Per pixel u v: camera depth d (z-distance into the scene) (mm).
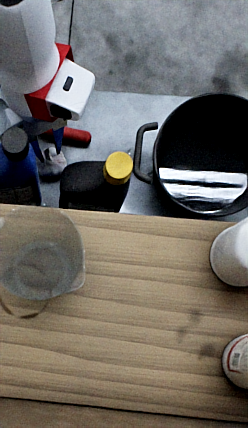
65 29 1663
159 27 1642
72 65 538
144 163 773
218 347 488
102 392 497
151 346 493
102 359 496
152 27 1643
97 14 1655
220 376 488
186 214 770
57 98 534
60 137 690
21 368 502
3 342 503
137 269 492
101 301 495
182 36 1637
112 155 541
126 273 493
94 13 1656
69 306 497
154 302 491
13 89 524
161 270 490
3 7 416
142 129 703
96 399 498
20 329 501
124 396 496
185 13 1635
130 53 1650
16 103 550
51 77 518
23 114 569
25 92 524
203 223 486
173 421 460
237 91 1628
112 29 1653
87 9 1657
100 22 1655
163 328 491
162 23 1641
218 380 489
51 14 454
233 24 1625
